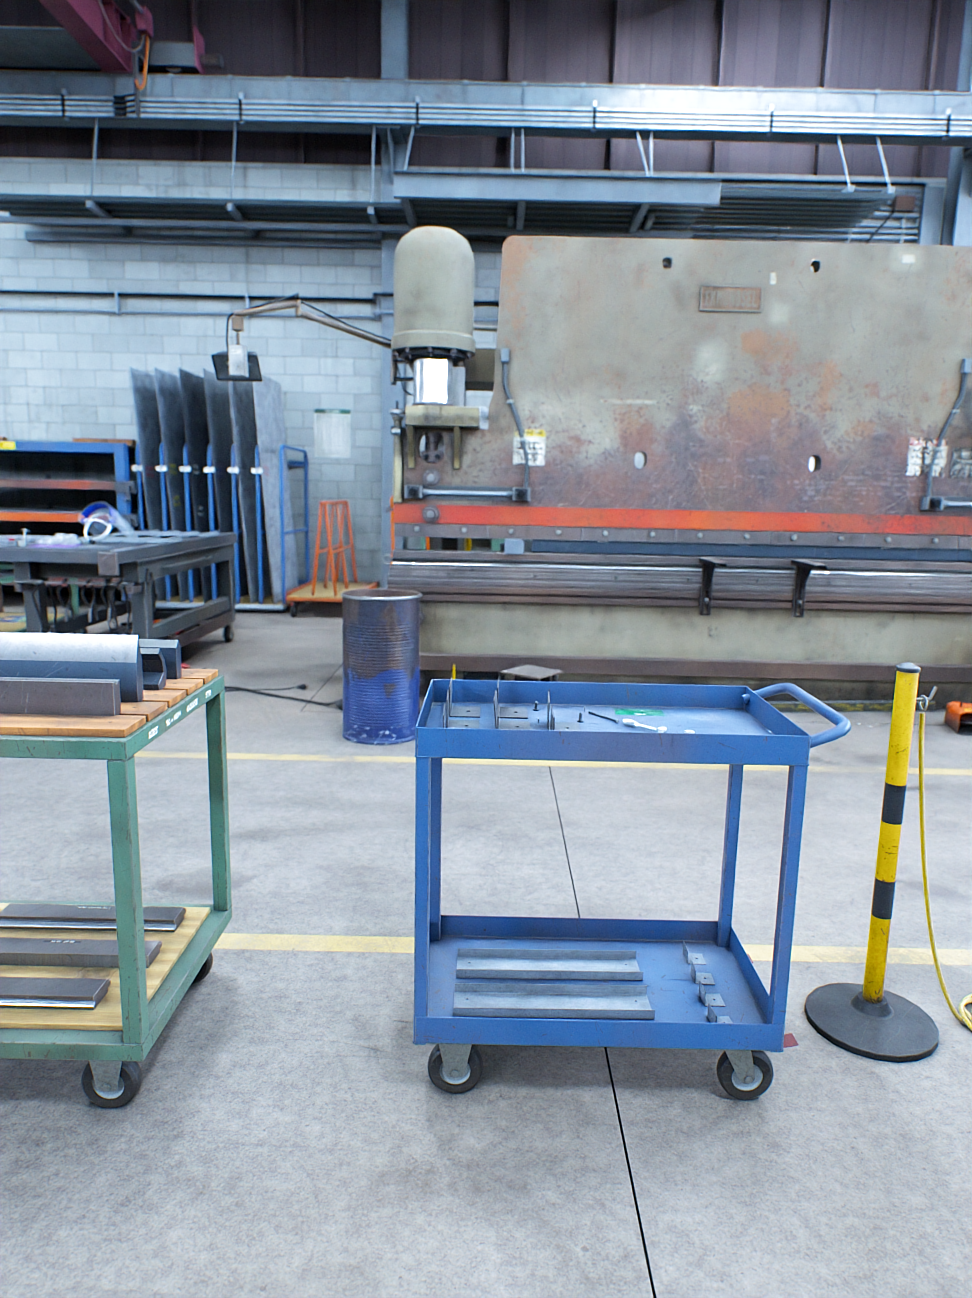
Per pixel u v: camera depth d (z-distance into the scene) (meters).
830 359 5.358
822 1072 2.045
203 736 4.677
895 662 5.647
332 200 9.845
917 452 5.455
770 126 8.975
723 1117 1.889
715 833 3.485
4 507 10.252
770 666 5.527
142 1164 1.723
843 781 4.165
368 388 10.207
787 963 1.836
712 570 5.325
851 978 2.450
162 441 9.036
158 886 2.917
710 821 3.613
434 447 5.493
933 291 5.286
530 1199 1.658
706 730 1.999
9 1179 1.678
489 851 3.262
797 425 5.429
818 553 5.598
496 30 9.659
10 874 2.982
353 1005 2.269
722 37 9.556
